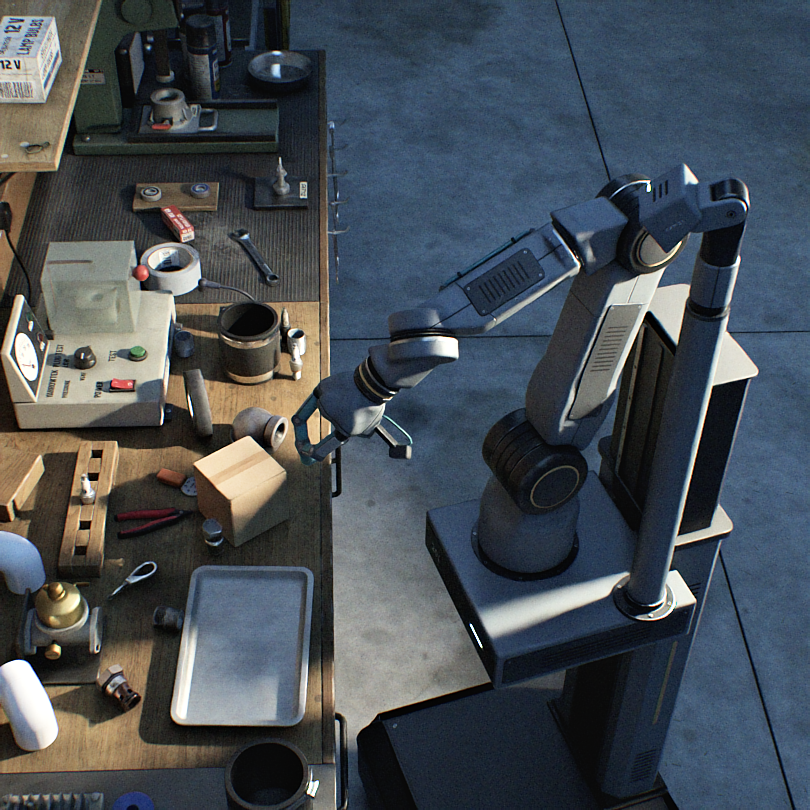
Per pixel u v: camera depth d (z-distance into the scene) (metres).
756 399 3.669
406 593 3.145
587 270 1.654
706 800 2.752
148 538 2.055
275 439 2.178
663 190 1.470
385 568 3.200
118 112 2.844
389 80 4.931
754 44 5.202
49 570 2.004
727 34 5.259
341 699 2.922
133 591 1.978
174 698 1.812
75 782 1.740
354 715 2.892
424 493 3.384
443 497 3.375
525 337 3.847
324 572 2.012
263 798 1.729
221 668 1.874
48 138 2.148
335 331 3.851
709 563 2.016
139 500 2.114
